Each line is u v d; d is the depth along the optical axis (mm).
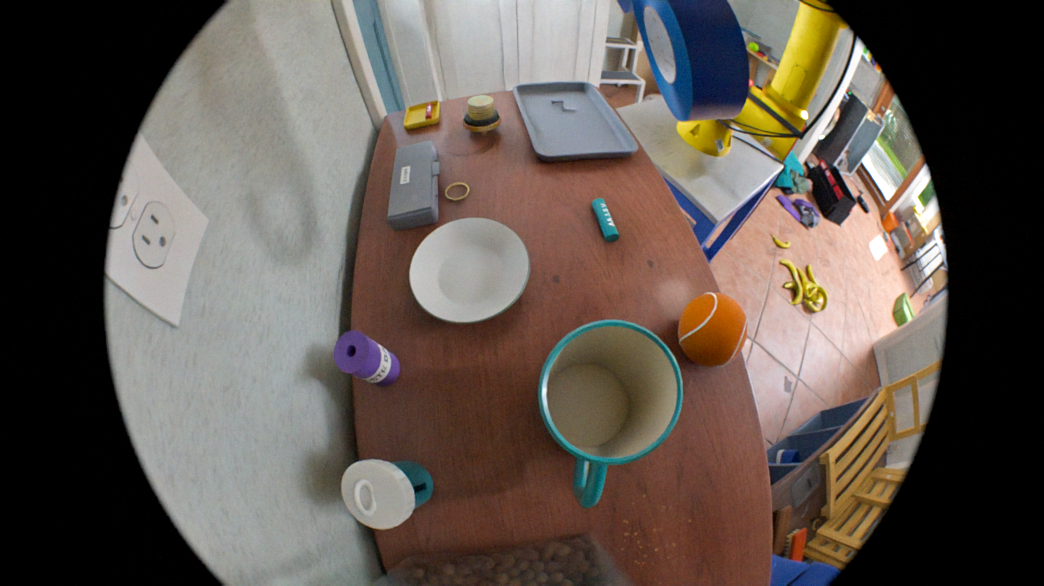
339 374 266
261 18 98
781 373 1049
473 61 1253
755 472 203
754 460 209
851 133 1250
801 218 1444
